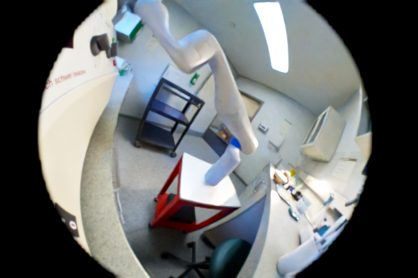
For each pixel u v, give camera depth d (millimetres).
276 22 413
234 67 2455
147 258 232
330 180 327
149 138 1309
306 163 1099
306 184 718
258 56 1375
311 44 336
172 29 1040
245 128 316
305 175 827
